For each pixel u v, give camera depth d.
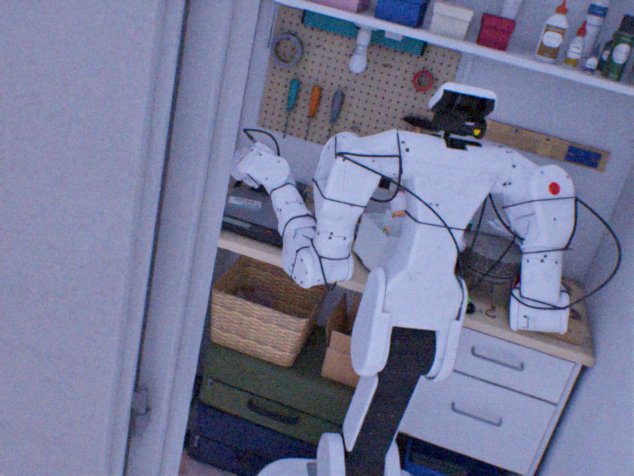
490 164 1.565
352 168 1.491
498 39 1.973
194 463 2.522
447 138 1.563
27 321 0.953
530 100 2.224
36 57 0.810
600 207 2.285
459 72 2.248
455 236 1.604
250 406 2.353
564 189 1.583
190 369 1.133
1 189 0.883
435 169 1.541
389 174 1.549
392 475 1.891
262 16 2.343
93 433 1.007
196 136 0.888
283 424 2.376
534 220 1.597
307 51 2.334
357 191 1.515
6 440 1.040
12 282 0.933
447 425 2.130
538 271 1.590
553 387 1.999
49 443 1.028
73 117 0.830
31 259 0.914
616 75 1.916
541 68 1.906
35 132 0.846
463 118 1.556
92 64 0.802
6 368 0.989
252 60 2.404
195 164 0.902
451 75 2.246
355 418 1.839
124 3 0.770
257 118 2.472
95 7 0.777
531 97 2.220
